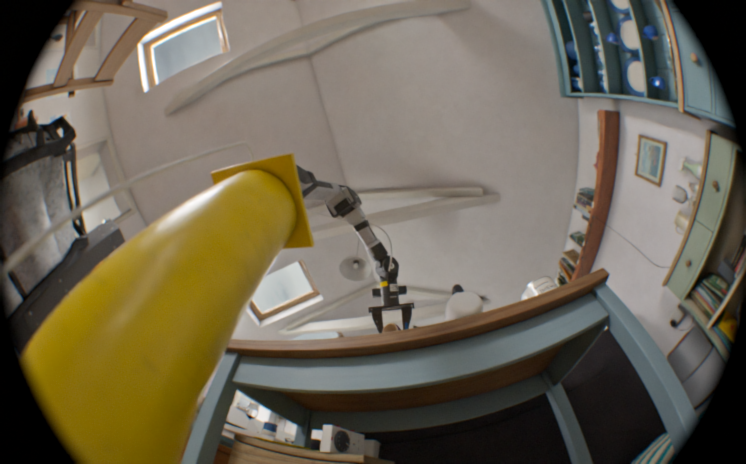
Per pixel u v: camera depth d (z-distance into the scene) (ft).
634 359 0.648
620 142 2.754
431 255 9.035
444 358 1.331
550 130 4.601
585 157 4.177
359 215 2.350
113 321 0.199
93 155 3.952
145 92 4.077
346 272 7.855
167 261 0.380
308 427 2.177
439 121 6.119
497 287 8.282
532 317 1.363
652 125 1.651
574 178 4.842
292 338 10.563
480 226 7.334
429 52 5.008
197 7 3.569
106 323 0.183
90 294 0.185
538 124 4.710
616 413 1.074
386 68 5.825
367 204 9.149
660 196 1.904
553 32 2.710
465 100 5.402
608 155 3.002
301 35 4.220
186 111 5.265
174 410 0.230
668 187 1.637
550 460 1.145
